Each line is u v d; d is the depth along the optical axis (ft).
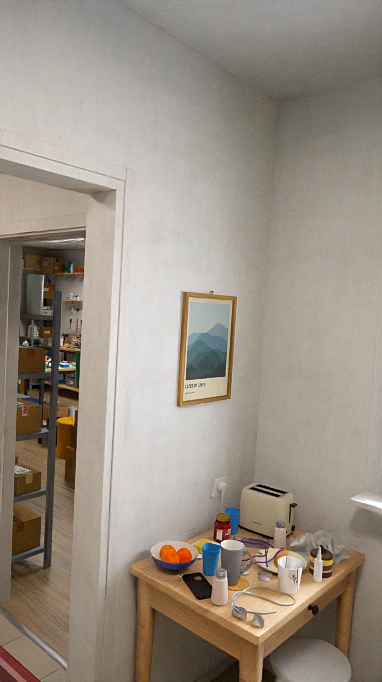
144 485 6.476
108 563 6.083
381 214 6.917
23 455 18.652
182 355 6.721
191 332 6.857
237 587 5.943
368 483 7.073
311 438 7.641
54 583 10.329
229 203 7.264
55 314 10.585
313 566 6.350
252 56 6.570
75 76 5.242
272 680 7.949
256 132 7.595
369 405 7.053
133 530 6.398
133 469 6.311
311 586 6.093
